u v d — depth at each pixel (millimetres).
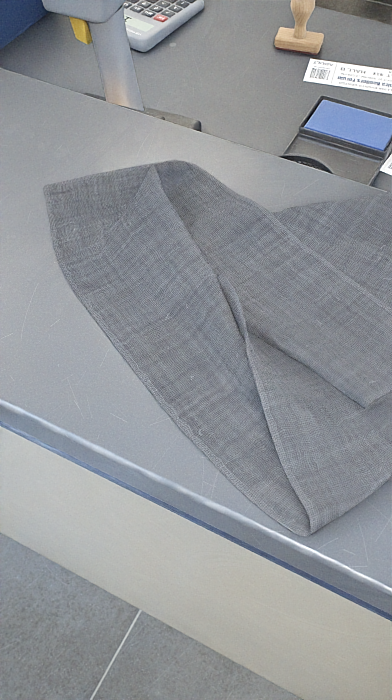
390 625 829
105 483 943
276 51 971
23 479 1124
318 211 531
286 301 490
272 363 460
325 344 465
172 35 999
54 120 619
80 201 557
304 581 857
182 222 512
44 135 608
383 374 454
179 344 475
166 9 1010
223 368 458
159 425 441
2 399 454
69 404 451
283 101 906
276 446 415
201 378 459
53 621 1420
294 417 423
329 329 476
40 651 1387
